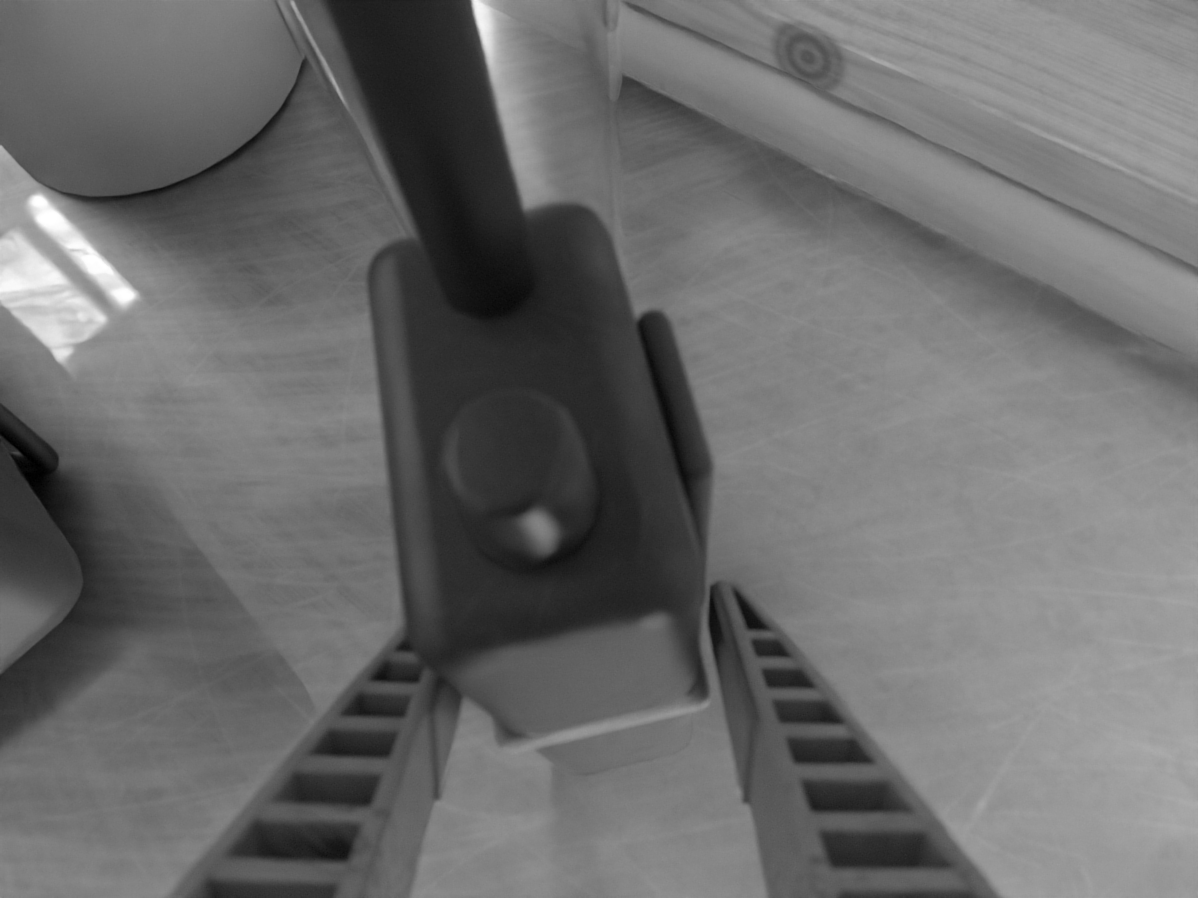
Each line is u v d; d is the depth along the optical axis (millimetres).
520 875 187
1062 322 234
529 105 288
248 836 83
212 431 244
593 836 189
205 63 263
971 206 256
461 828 192
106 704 212
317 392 246
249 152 291
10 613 191
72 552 211
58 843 198
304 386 247
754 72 272
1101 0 232
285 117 297
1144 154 207
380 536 225
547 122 284
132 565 228
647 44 295
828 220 256
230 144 287
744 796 108
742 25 250
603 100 286
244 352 255
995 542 209
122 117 260
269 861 78
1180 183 203
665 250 257
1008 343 233
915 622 203
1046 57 224
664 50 292
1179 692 191
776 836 92
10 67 238
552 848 189
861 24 235
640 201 266
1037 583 204
